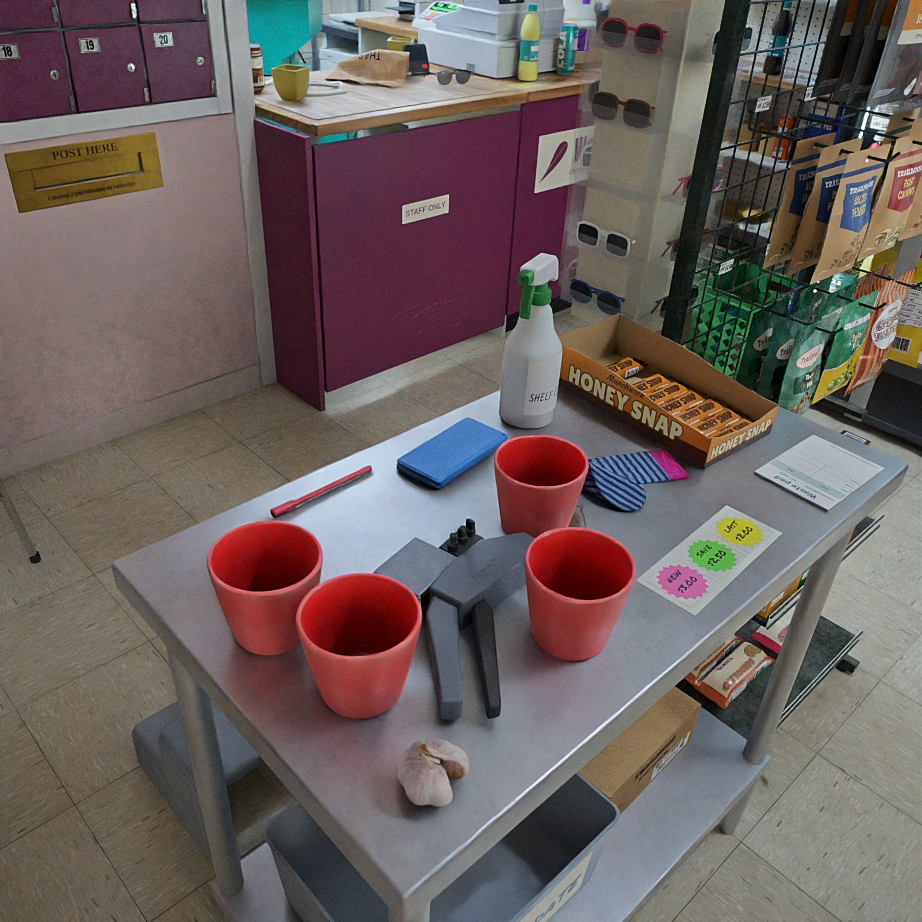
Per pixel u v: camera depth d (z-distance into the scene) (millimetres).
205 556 939
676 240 1608
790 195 1226
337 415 2830
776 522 1034
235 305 2761
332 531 984
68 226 2288
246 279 2746
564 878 1175
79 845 1554
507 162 2938
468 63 3030
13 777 1663
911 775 1756
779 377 1374
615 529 1010
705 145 1240
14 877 1500
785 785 1723
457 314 3104
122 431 2663
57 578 2130
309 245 2526
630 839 1373
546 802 1351
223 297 2717
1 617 2012
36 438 2482
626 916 1271
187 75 2321
